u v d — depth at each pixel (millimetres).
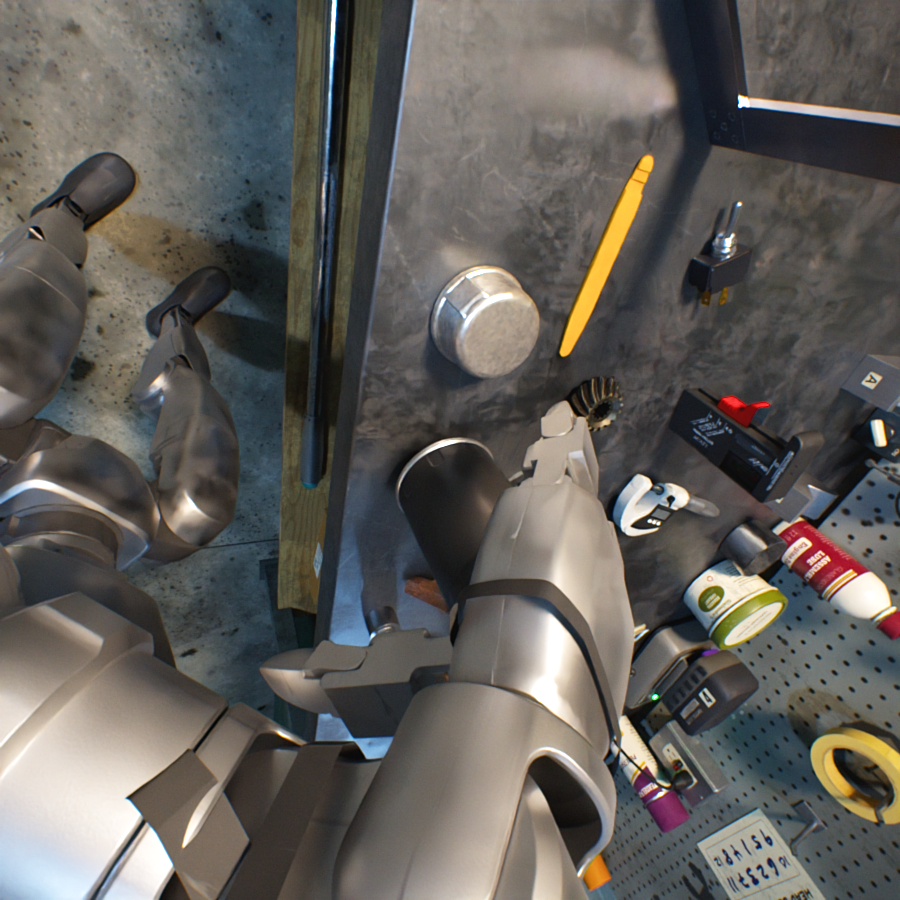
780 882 821
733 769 884
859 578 636
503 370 304
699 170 308
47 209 722
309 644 1617
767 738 825
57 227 686
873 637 682
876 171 226
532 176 271
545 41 234
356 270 302
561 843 99
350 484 359
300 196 854
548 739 113
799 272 402
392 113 233
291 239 893
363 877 94
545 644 133
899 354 547
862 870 713
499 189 268
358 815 109
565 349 352
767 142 264
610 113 266
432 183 253
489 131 248
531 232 291
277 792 119
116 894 95
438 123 238
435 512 310
